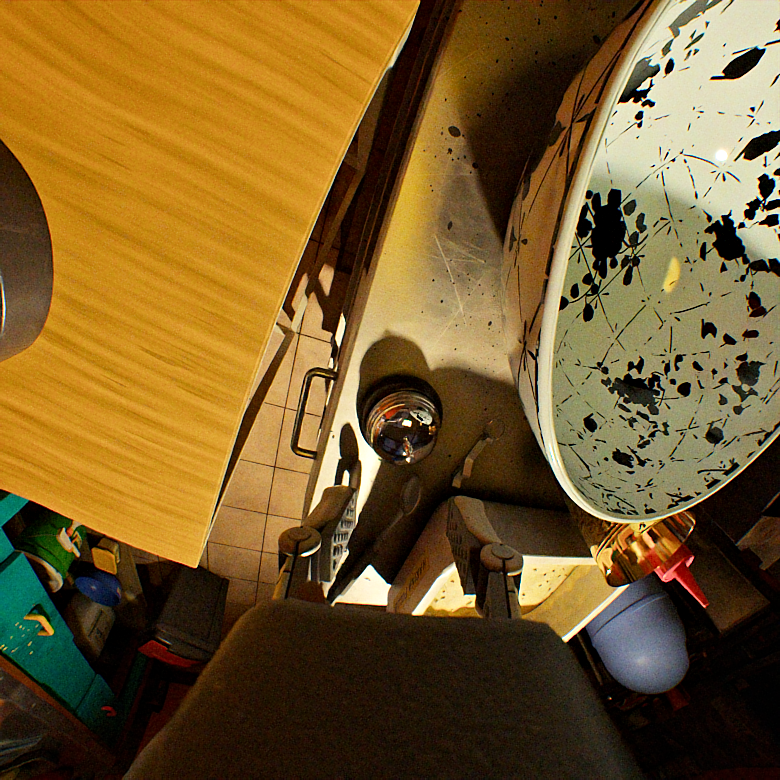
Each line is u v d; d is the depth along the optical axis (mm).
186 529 314
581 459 203
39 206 157
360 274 557
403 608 335
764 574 2834
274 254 208
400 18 154
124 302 203
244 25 142
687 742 3008
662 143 185
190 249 197
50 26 126
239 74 155
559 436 203
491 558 74
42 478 257
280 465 1417
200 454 272
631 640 1097
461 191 216
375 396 265
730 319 217
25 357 201
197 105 158
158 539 316
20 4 123
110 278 193
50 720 723
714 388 222
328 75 165
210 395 248
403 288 242
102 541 1153
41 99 136
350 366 265
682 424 228
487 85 185
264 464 1401
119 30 130
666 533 236
